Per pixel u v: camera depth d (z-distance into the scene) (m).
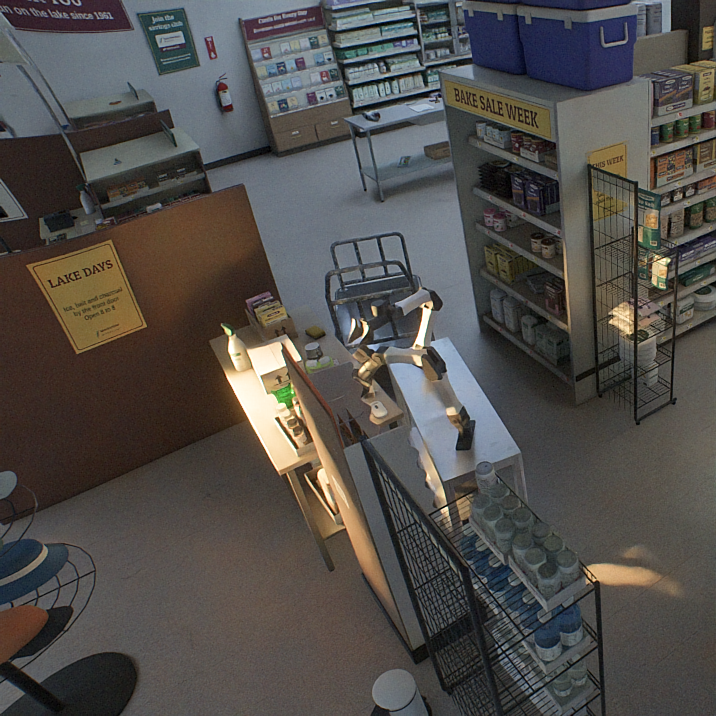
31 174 5.343
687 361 4.614
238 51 8.604
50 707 2.647
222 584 3.234
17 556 2.427
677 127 4.061
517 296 4.478
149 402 3.865
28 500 3.631
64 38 7.429
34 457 3.553
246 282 3.953
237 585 3.228
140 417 3.863
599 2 3.140
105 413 3.712
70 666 2.854
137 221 3.412
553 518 3.502
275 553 3.396
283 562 3.346
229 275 3.870
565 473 3.772
